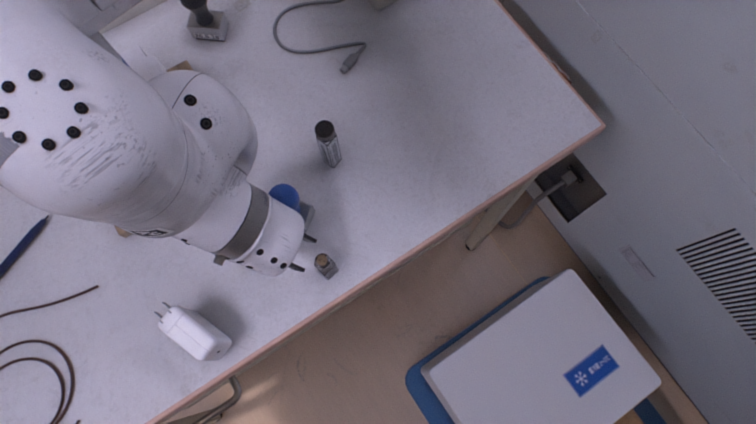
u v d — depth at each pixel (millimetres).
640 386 926
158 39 691
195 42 690
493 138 646
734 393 1051
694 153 783
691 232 891
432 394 1152
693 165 799
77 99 202
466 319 1362
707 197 811
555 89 666
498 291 1384
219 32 667
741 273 843
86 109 201
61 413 552
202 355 508
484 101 661
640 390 924
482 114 656
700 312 999
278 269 500
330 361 1332
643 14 722
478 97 663
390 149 642
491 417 912
